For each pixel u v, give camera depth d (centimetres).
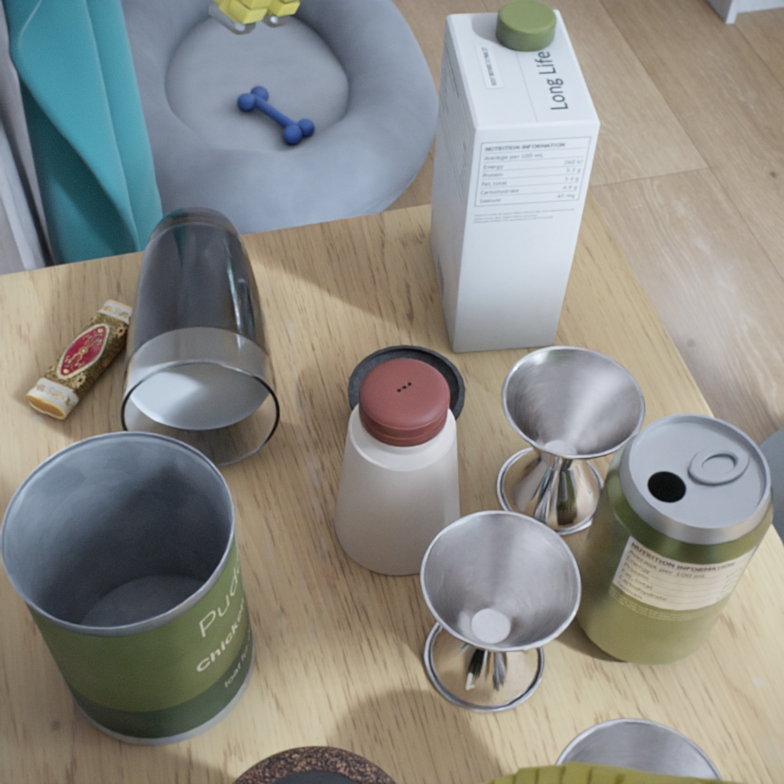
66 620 50.5
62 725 49.6
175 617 40.9
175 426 58.8
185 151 170.4
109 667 42.6
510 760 48.8
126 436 45.1
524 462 56.2
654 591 45.2
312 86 195.8
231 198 166.5
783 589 54.0
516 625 48.8
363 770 35.6
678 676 51.2
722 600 46.5
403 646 52.1
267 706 50.2
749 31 218.1
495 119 50.8
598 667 51.5
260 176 166.5
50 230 129.5
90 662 42.5
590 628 50.5
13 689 50.6
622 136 198.2
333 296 65.5
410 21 219.0
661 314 172.4
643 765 42.8
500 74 52.9
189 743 49.2
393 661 51.6
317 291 65.8
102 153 114.4
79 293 65.6
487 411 60.5
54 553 47.5
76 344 61.4
